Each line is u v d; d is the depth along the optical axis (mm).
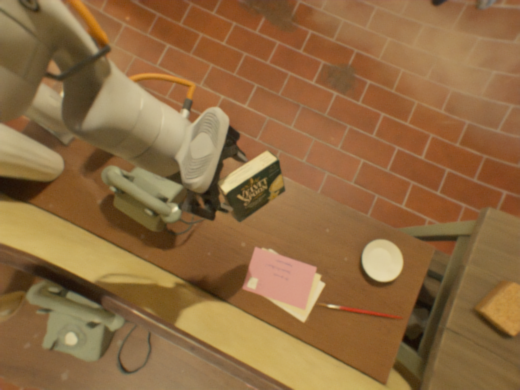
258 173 456
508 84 1700
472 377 748
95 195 802
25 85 189
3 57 176
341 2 1795
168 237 783
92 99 226
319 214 791
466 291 777
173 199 723
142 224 731
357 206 1599
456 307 771
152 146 274
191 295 676
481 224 809
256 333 633
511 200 1599
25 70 186
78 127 233
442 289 898
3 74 178
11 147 650
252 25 1776
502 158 1636
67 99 238
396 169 1630
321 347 738
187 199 379
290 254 774
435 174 1624
